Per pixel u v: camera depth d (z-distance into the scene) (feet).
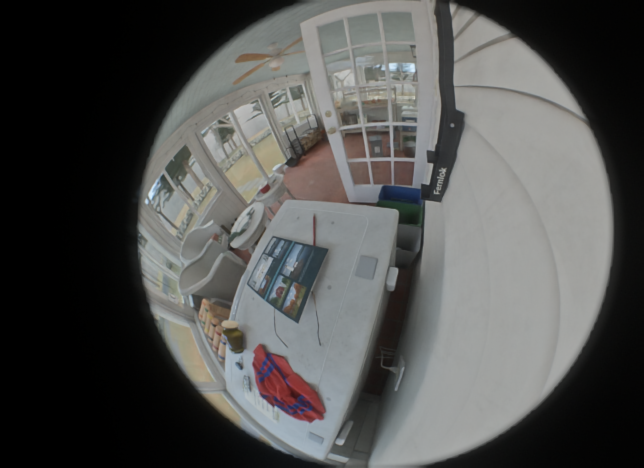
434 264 1.565
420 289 2.062
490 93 0.302
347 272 1.085
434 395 0.361
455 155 1.114
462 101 0.682
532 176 0.212
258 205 4.027
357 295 0.974
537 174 0.188
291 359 0.654
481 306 0.443
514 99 0.165
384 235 1.245
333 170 7.194
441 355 0.588
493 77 0.188
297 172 7.915
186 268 1.289
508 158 0.327
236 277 2.802
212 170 3.230
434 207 2.109
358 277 1.054
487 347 0.260
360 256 1.155
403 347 1.856
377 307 0.935
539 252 0.197
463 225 0.849
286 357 0.658
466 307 0.557
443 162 1.154
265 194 2.780
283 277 1.010
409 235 3.234
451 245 1.064
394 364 2.047
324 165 7.752
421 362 0.824
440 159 1.139
